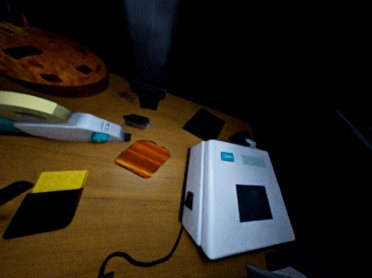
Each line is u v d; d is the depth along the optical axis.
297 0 1.205
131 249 0.188
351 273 0.300
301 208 0.868
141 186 0.238
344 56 0.983
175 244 0.205
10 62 0.174
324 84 1.050
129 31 0.117
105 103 0.296
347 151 0.784
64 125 0.153
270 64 1.585
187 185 0.241
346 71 0.934
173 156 0.302
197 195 0.190
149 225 0.212
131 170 0.235
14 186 0.159
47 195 0.166
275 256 0.266
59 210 0.163
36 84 0.205
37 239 0.156
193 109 0.432
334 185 0.781
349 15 1.071
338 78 0.961
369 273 0.308
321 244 0.442
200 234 0.155
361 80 0.839
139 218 0.211
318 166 0.887
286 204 0.981
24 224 0.146
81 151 0.225
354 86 0.857
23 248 0.149
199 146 0.250
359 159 0.728
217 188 0.169
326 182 0.819
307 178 0.920
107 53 1.431
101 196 0.205
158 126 0.329
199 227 0.160
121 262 0.177
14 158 0.184
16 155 0.187
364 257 0.383
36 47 0.185
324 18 1.107
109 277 0.058
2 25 0.177
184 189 0.249
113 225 0.193
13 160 0.183
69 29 1.244
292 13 1.202
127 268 0.176
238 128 0.494
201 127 0.347
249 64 1.620
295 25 1.176
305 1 1.097
